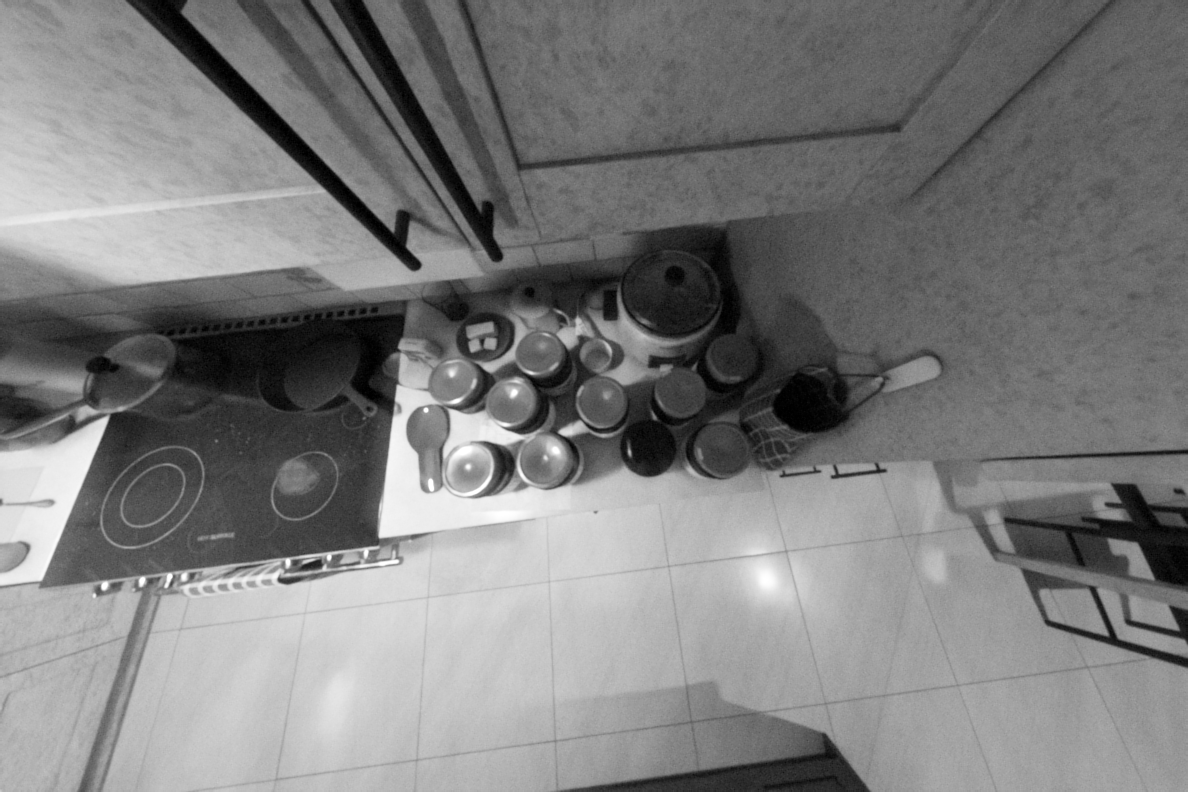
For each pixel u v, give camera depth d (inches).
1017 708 49.03
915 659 51.23
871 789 46.38
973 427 10.42
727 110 8.20
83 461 28.33
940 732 48.27
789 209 11.40
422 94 6.88
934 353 11.40
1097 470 7.84
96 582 25.45
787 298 20.14
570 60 6.85
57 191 8.17
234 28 5.64
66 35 5.67
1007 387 9.40
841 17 6.69
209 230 9.46
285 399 29.27
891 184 10.84
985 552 55.94
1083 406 7.91
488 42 6.42
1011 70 7.81
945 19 6.93
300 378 30.27
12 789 40.41
